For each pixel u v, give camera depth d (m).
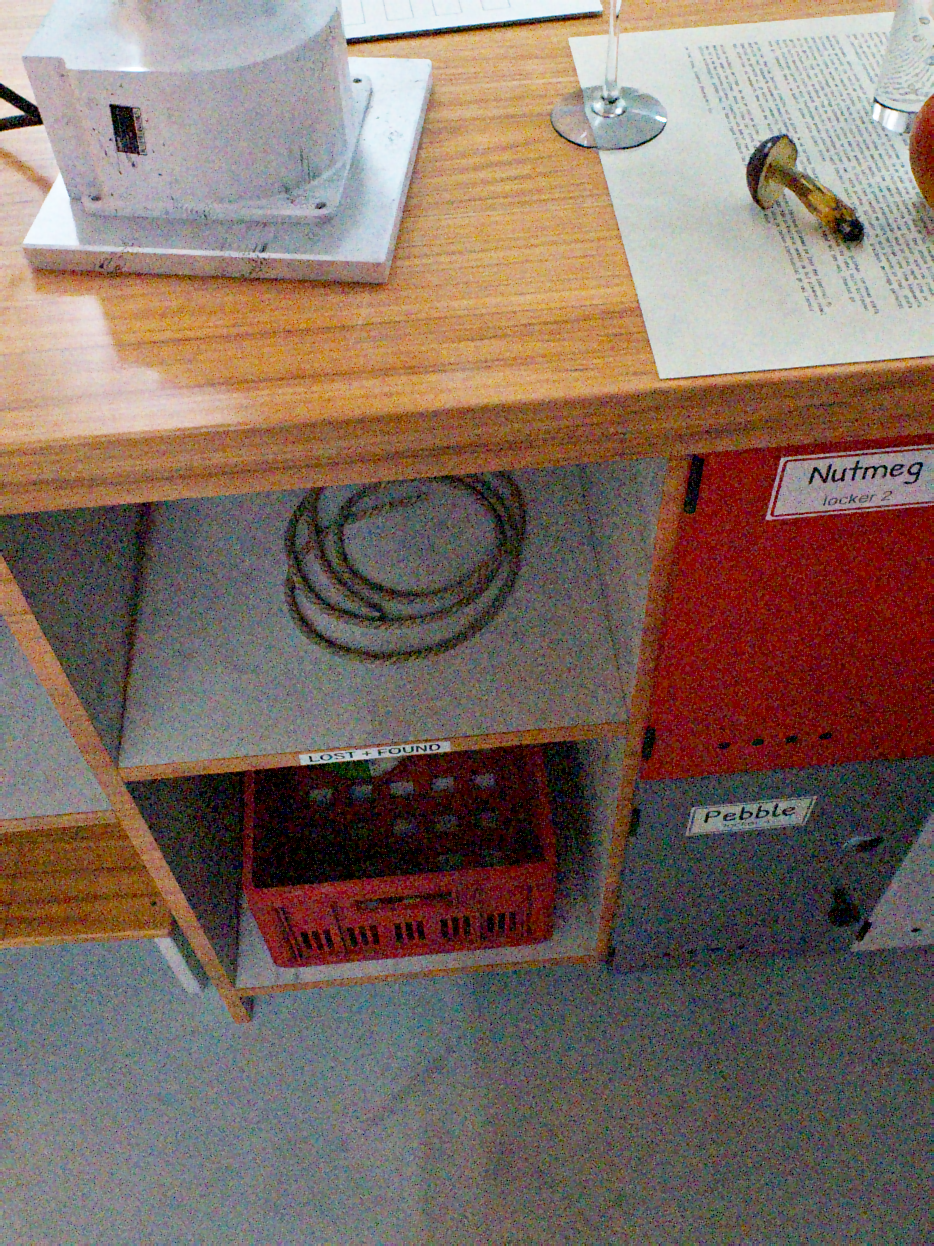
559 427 0.552
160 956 1.368
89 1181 1.229
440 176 0.641
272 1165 1.232
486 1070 1.280
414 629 0.935
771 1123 1.238
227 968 1.209
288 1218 1.202
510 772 1.365
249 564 0.979
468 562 0.972
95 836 1.239
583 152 0.649
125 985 1.349
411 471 0.566
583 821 1.241
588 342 0.559
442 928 1.258
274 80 0.554
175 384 0.552
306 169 0.597
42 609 0.736
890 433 0.573
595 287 0.582
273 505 1.017
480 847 1.315
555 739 0.888
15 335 0.576
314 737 0.880
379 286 0.588
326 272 0.586
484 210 0.622
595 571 0.962
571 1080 1.271
